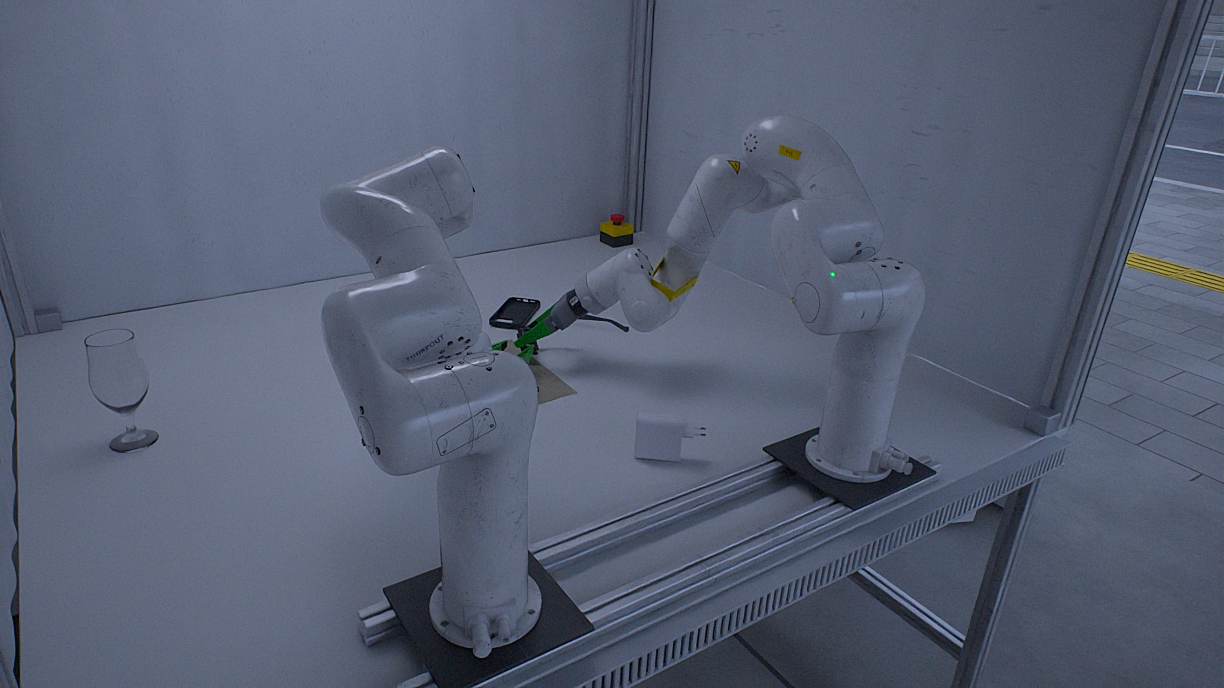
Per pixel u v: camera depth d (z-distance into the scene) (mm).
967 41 1421
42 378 1450
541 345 1635
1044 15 1305
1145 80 1168
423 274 810
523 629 874
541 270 2038
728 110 1952
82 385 1430
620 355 1604
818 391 1490
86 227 1632
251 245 1816
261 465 1221
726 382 1512
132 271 1707
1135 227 1258
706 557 1015
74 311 1674
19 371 1471
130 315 1711
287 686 854
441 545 853
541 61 2037
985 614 1574
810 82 1728
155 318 1700
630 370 1545
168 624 928
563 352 1608
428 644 863
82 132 1569
